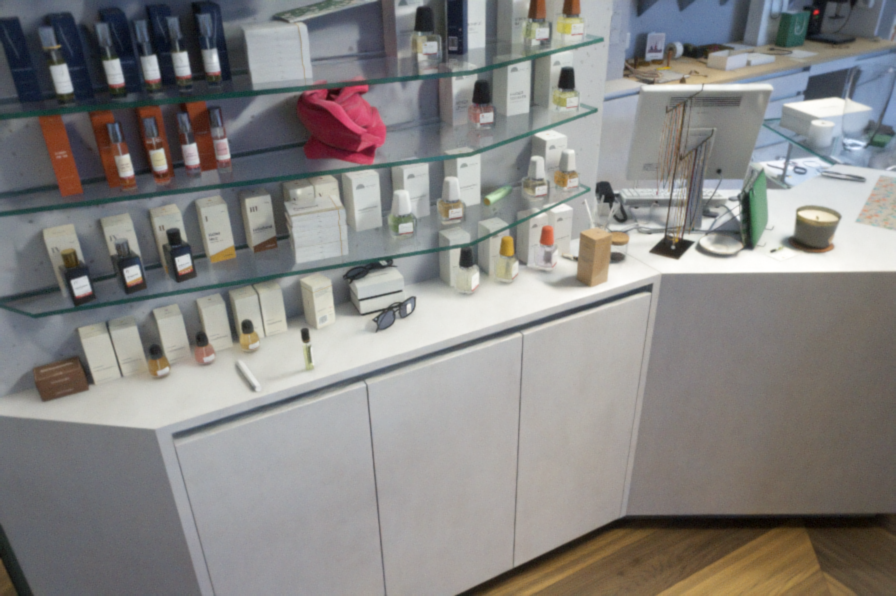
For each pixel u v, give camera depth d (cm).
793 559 225.6
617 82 357.9
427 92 163.9
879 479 224.8
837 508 231.2
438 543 193.4
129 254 137.1
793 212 221.3
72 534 156.9
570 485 211.0
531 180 175.5
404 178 162.7
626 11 349.2
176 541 153.1
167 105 138.1
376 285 169.3
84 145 134.1
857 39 467.6
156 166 131.4
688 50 427.5
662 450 219.2
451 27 149.0
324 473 162.9
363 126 142.0
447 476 183.3
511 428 187.1
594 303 188.3
